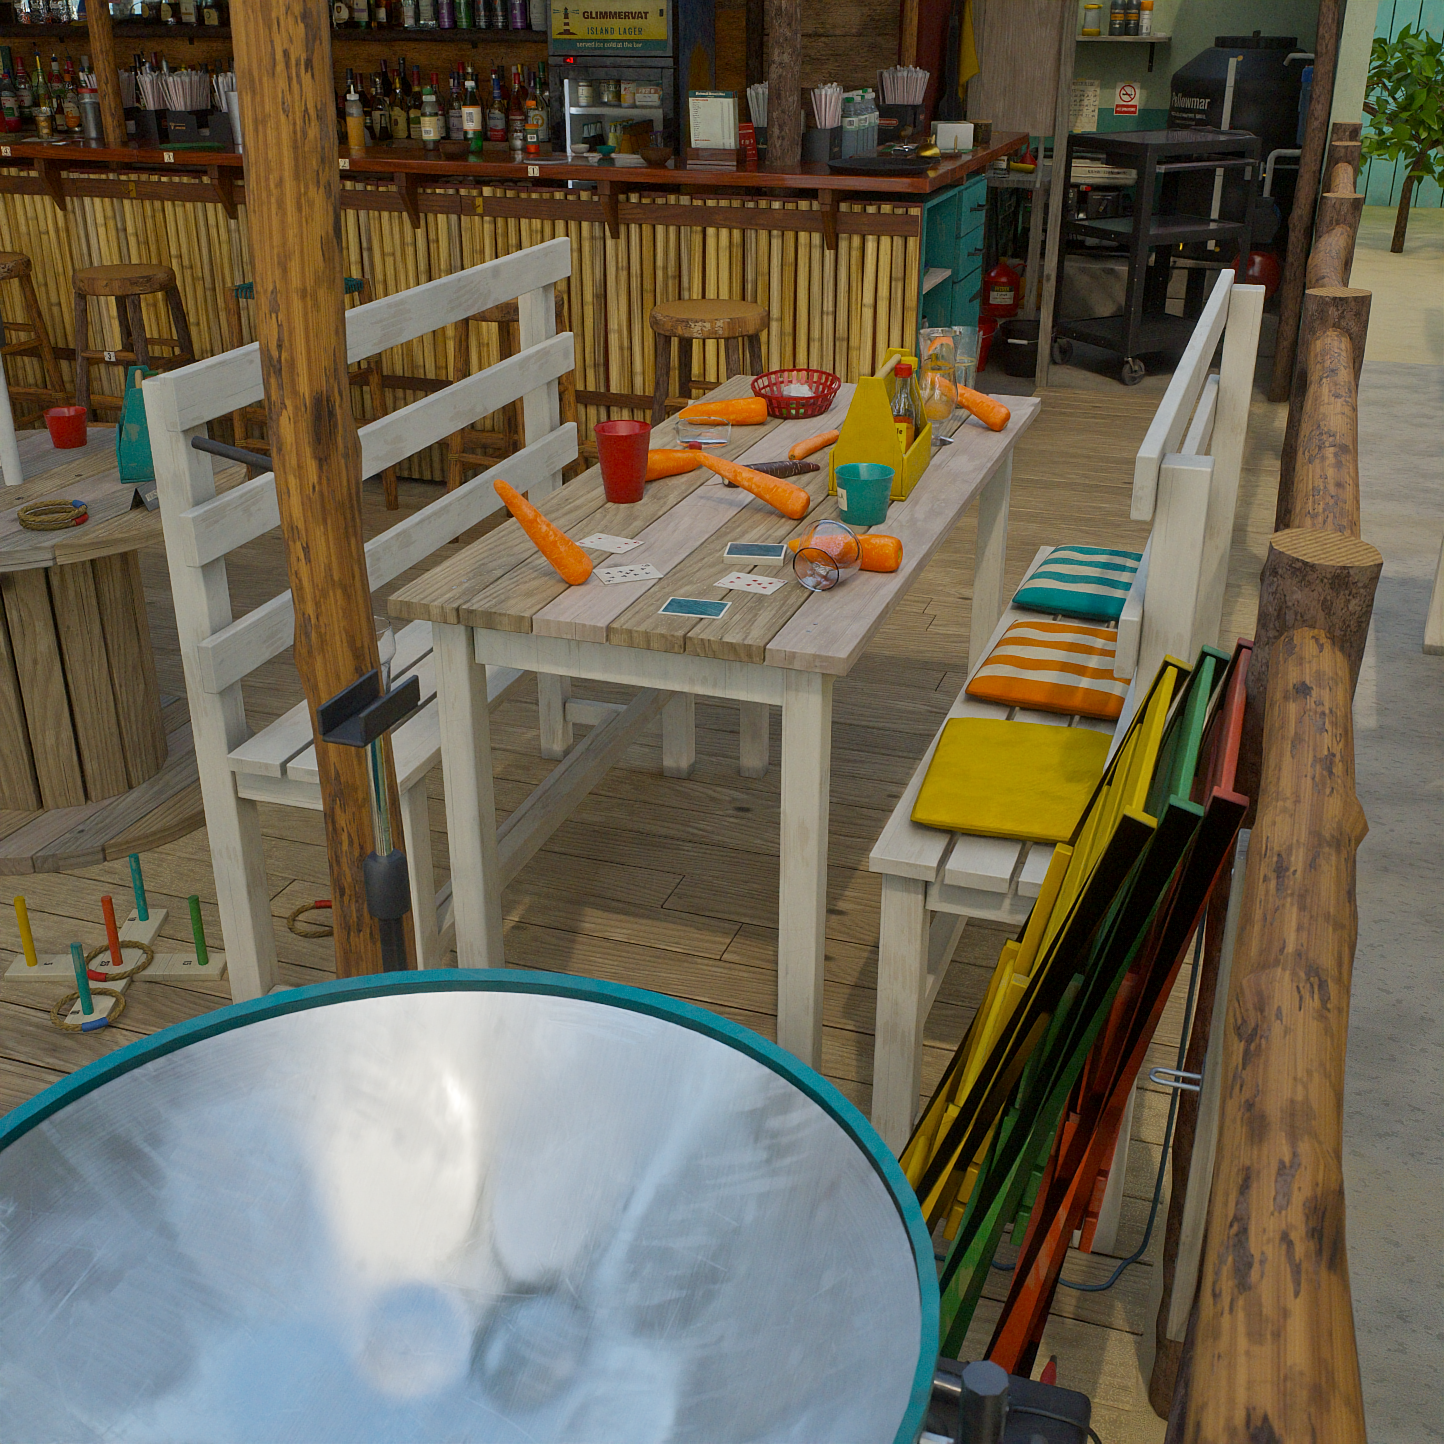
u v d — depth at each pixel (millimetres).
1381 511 5752
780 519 2595
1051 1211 1767
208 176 5727
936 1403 1488
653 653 2227
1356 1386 791
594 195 5394
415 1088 1115
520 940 3180
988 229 8870
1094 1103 1695
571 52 6775
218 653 2452
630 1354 1015
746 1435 917
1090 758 2384
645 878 3401
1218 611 3266
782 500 2571
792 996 2354
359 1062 1115
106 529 3208
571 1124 1101
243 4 1254
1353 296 3000
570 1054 1117
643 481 2675
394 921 1414
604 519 2596
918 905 2268
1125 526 5596
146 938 3155
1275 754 1415
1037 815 2232
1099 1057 1848
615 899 3329
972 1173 1768
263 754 2506
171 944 3168
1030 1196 1764
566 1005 1125
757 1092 1053
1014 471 6223
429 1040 1126
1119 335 7633
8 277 5765
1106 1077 1678
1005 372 7759
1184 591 1972
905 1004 2340
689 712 3773
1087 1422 1478
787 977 2344
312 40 1273
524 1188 1092
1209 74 8277
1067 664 2711
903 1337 860
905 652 4544
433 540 3069
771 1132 1036
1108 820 1702
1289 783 1348
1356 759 3918
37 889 3361
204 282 6018
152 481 3344
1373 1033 2898
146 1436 946
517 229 5534
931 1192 1766
